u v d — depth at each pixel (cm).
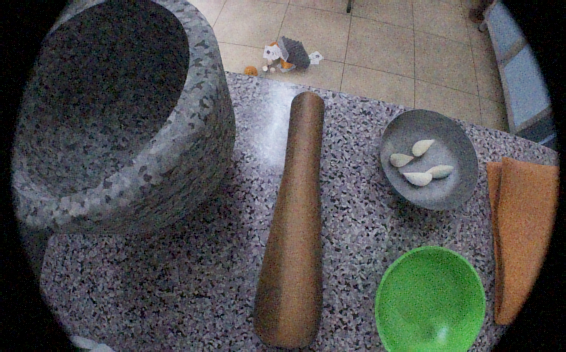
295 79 124.5
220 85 10.8
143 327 17.1
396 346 15.3
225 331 17.2
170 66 16.3
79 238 19.1
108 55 15.0
